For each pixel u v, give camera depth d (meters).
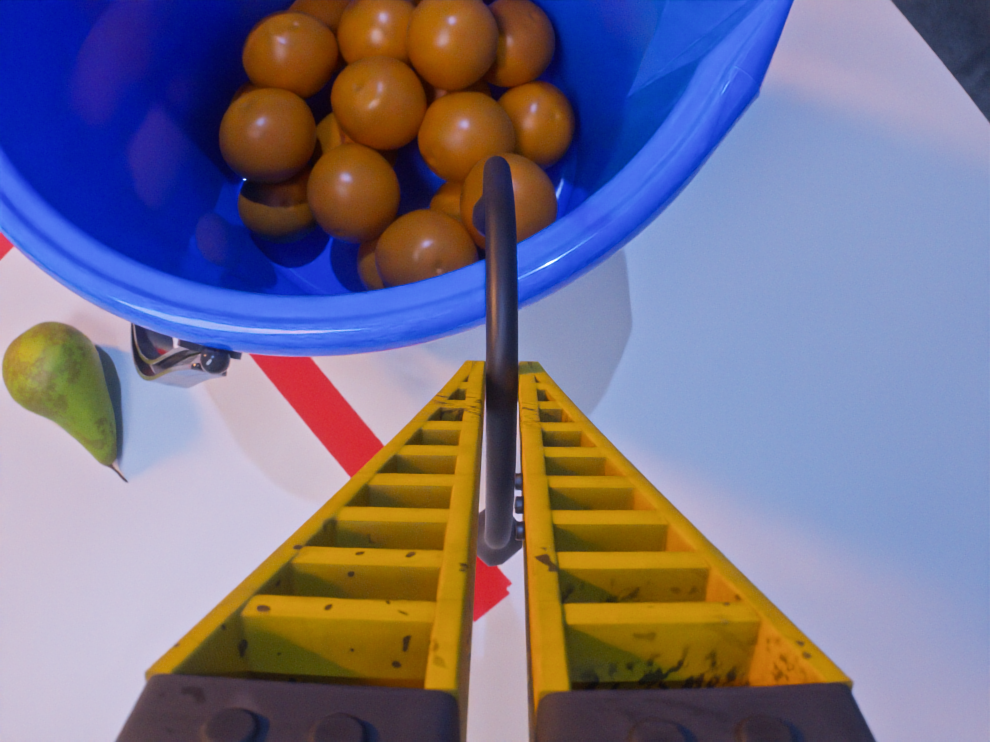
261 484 0.456
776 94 0.468
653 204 0.196
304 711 0.058
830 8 0.470
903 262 0.469
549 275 0.194
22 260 0.454
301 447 0.457
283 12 0.371
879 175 0.469
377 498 0.098
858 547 0.465
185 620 0.453
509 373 0.141
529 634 0.078
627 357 0.463
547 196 0.357
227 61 0.411
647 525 0.088
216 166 0.420
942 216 0.470
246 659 0.072
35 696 0.449
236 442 0.456
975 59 1.307
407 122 0.373
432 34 0.354
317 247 0.452
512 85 0.413
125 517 0.453
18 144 0.209
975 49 1.308
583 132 0.432
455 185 0.408
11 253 0.454
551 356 0.462
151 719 0.056
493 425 0.145
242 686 0.060
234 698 0.059
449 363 0.460
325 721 0.056
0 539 0.450
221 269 0.305
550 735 0.057
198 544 0.454
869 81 0.470
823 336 0.466
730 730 0.056
